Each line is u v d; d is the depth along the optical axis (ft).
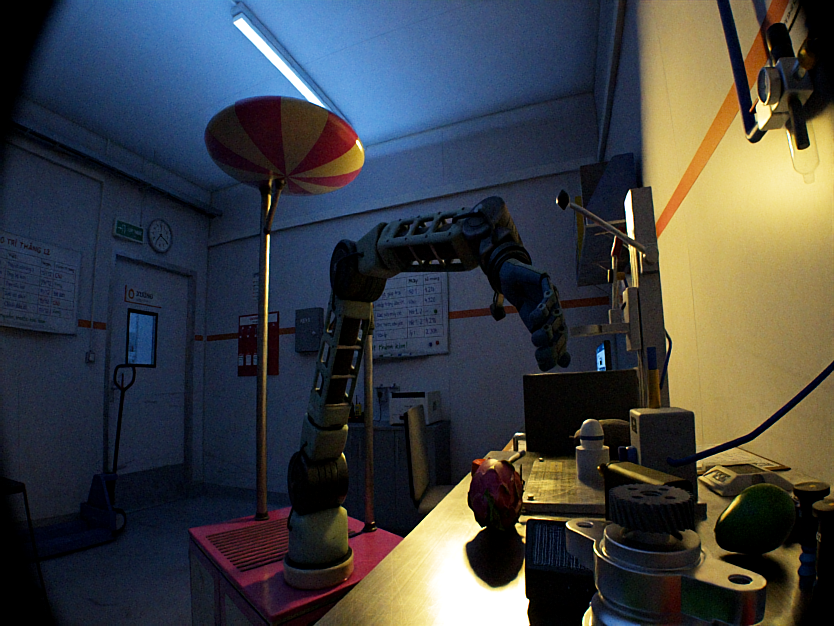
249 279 14.874
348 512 10.988
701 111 3.346
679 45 3.703
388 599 1.194
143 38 8.356
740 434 2.950
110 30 7.919
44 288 9.779
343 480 3.393
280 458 13.655
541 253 11.230
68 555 8.287
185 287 14.904
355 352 12.940
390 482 10.639
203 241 15.595
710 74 3.037
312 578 3.072
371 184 13.384
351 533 4.309
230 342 14.929
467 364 11.675
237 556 3.667
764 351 2.511
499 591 1.214
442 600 1.179
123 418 12.175
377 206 13.073
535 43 9.446
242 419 14.396
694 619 0.535
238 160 4.493
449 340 11.902
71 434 10.329
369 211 13.276
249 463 14.111
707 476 2.127
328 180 5.064
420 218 2.491
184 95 10.426
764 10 2.009
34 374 9.418
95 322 11.290
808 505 0.994
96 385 11.203
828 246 1.701
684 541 0.582
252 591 3.014
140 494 12.501
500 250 1.816
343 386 3.258
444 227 2.306
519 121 11.801
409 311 12.410
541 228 11.294
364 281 2.968
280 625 2.726
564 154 11.252
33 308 9.448
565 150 11.253
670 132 4.364
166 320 14.020
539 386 3.896
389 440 10.760
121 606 6.583
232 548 3.834
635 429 1.929
